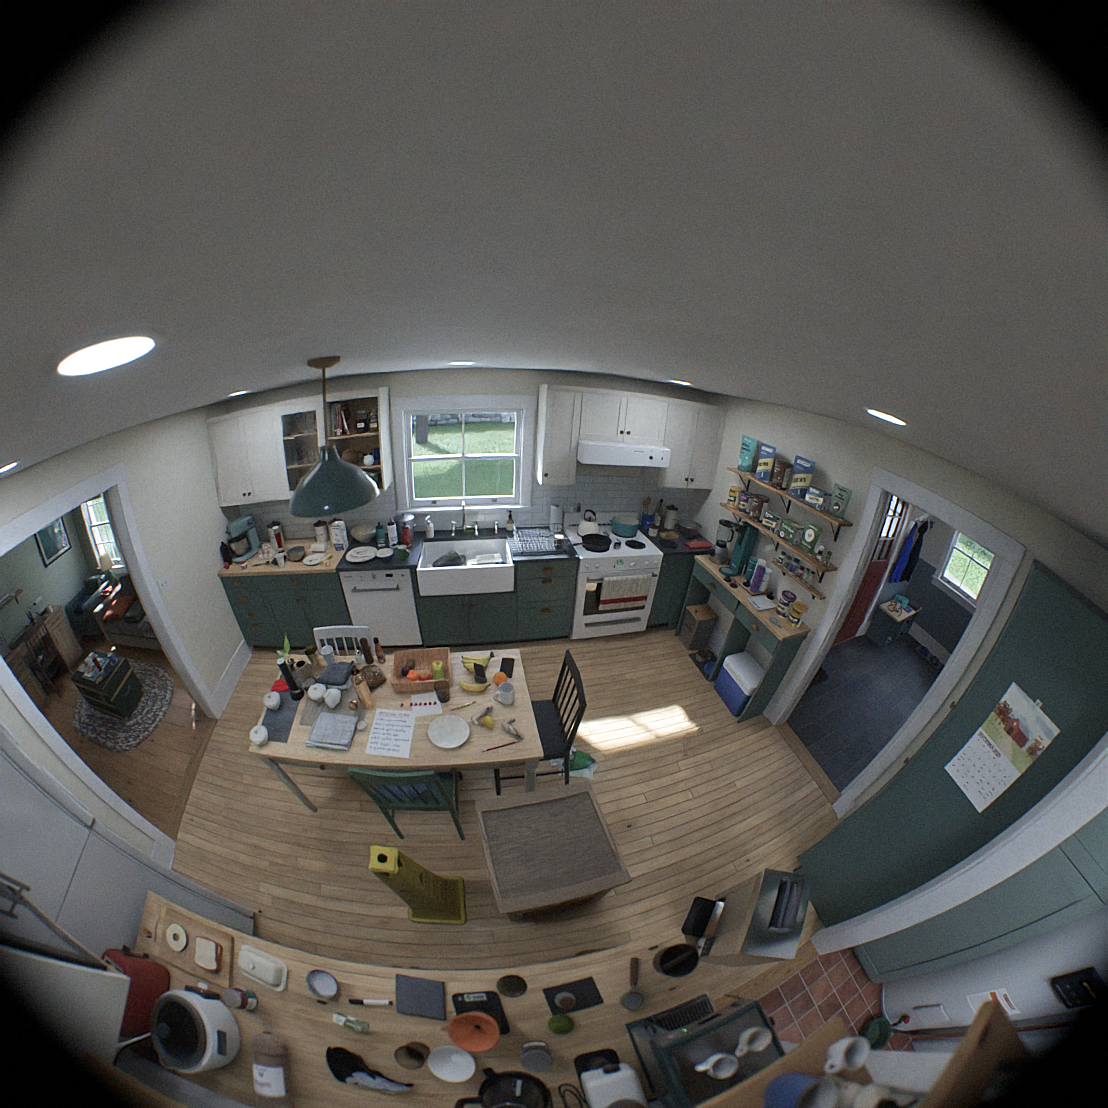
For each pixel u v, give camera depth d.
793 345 0.390
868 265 0.105
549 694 2.711
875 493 1.528
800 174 0.061
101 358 0.102
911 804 0.700
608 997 0.422
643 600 3.131
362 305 0.359
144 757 1.091
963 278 0.051
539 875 0.999
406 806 1.353
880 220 0.060
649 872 1.434
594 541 3.104
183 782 1.158
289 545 2.677
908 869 0.540
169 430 1.363
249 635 2.477
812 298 0.199
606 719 2.509
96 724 0.936
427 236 0.182
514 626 3.058
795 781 1.860
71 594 1.412
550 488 3.211
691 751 2.225
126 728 1.162
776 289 0.212
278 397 2.222
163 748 1.276
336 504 0.985
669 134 0.065
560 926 1.132
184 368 0.361
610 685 2.832
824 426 1.866
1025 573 0.559
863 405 0.705
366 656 1.794
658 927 1.095
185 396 0.768
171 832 0.779
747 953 0.605
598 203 0.140
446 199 0.130
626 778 2.044
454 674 1.851
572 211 0.153
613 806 1.853
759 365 0.679
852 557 1.740
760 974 0.666
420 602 2.746
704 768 2.082
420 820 1.639
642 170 0.097
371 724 1.463
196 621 1.768
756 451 2.589
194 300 0.139
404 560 2.609
